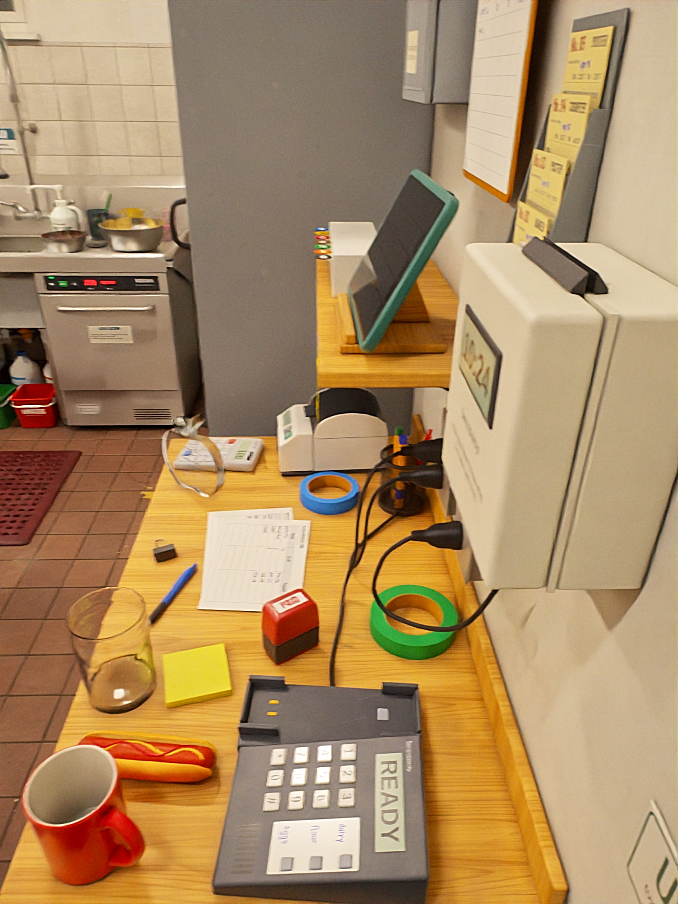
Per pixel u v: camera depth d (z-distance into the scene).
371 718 0.728
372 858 0.570
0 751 1.771
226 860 0.593
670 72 0.392
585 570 0.415
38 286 2.973
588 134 0.474
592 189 0.493
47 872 0.603
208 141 1.159
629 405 0.357
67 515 2.725
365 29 1.082
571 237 0.510
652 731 0.417
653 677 0.415
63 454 3.135
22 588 2.337
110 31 3.030
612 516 0.394
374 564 0.991
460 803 0.665
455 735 0.734
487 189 0.717
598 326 0.334
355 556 0.900
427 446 0.839
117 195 3.310
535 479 0.379
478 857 0.619
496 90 0.674
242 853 0.595
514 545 0.403
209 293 1.294
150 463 3.099
